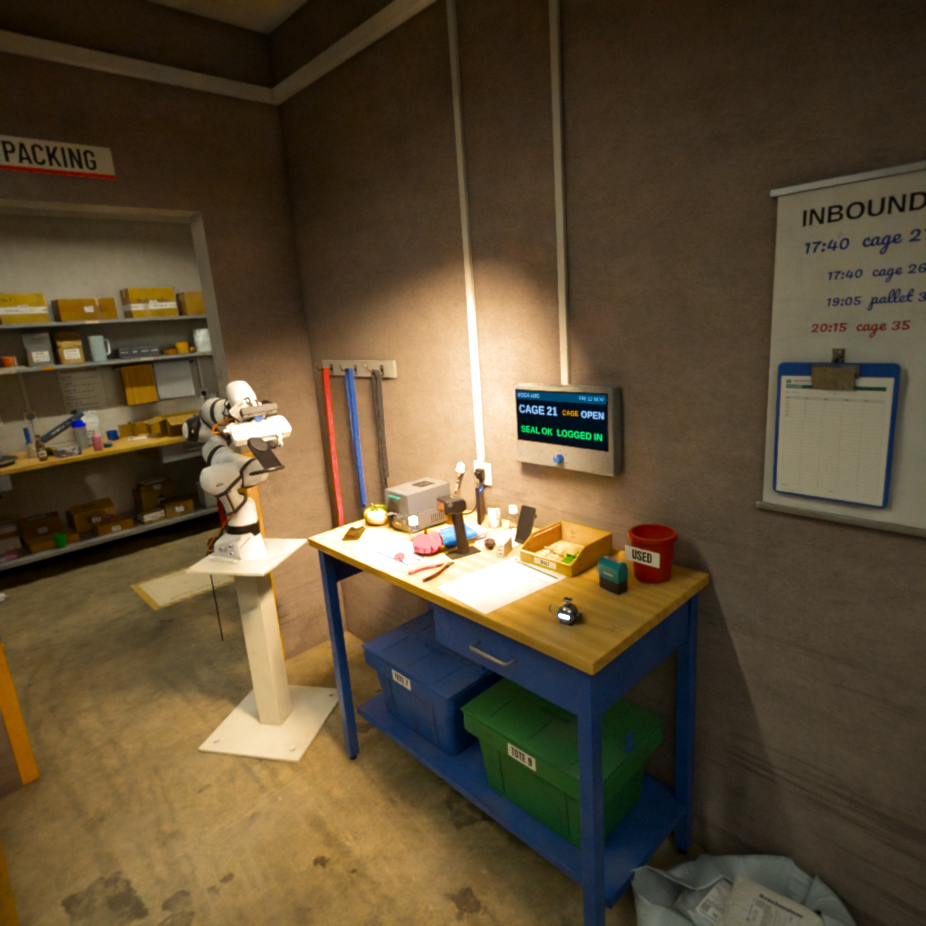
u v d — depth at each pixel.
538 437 1.873
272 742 2.392
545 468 1.941
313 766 2.262
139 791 2.201
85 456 4.252
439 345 2.190
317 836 1.950
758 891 1.471
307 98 2.457
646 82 1.438
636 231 1.538
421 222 2.118
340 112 2.319
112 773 2.303
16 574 4.405
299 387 2.868
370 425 2.638
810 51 1.189
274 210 2.676
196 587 3.944
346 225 2.449
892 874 1.416
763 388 1.393
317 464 2.989
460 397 2.167
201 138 2.428
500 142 1.792
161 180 2.346
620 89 1.488
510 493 2.085
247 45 2.508
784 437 1.351
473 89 1.823
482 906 1.680
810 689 1.464
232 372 2.634
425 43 1.924
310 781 2.189
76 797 2.194
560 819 1.637
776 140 1.265
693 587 1.530
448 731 1.957
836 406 1.260
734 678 1.608
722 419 1.479
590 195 1.611
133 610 3.678
